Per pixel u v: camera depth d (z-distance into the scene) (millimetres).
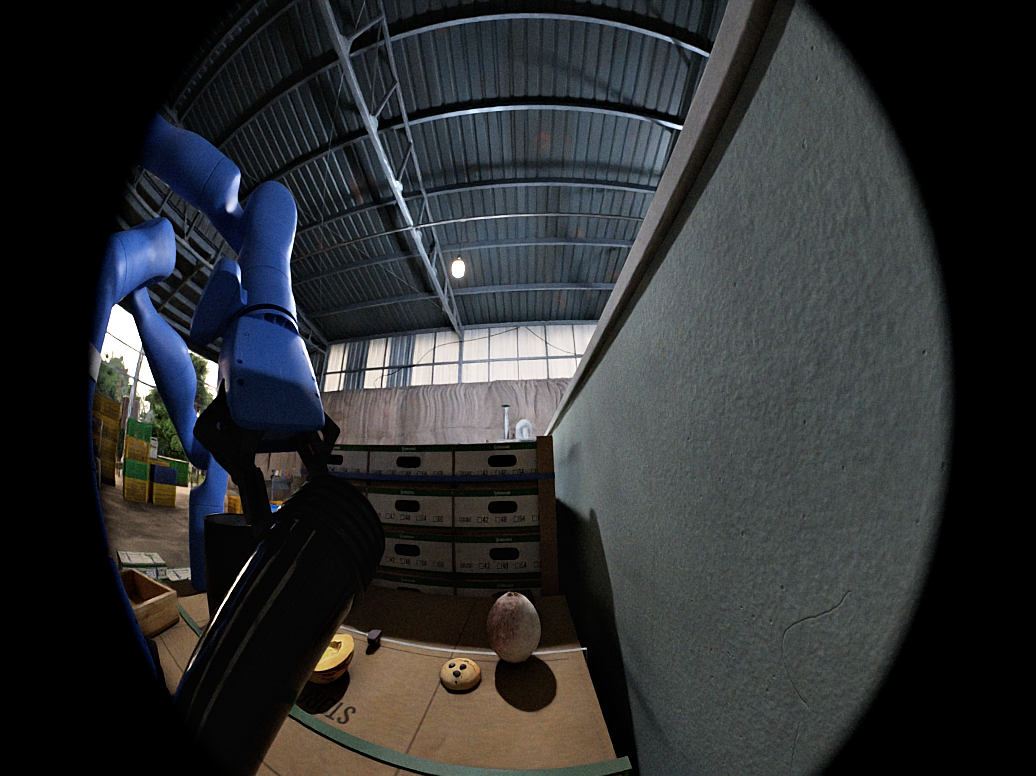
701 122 126
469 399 5592
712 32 1458
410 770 132
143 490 1473
